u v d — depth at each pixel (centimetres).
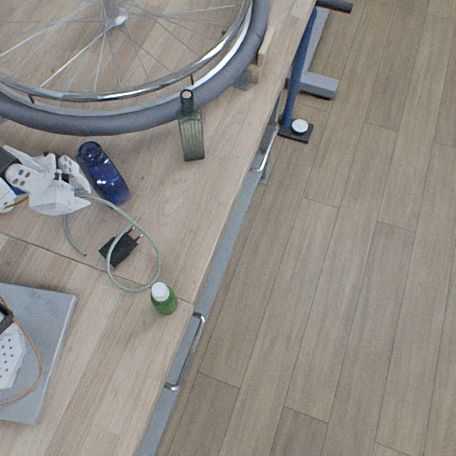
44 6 86.7
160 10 86.2
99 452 53.7
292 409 134.2
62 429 54.8
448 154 173.1
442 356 140.7
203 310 127.2
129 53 81.4
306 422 132.7
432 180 168.1
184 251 64.8
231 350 141.7
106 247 61.8
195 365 139.7
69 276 63.2
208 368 139.3
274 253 155.7
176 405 134.8
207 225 66.5
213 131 73.9
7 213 67.5
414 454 129.0
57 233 66.1
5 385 54.0
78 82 78.5
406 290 149.9
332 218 161.5
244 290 150.1
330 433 131.4
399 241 157.5
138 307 61.3
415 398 135.4
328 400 135.3
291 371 138.9
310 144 175.3
